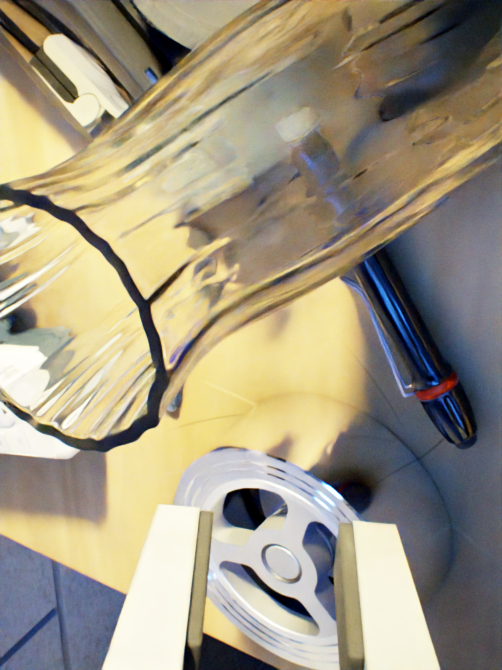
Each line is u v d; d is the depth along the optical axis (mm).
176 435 647
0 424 664
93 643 1415
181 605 177
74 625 1373
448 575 592
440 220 508
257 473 559
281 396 592
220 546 595
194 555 189
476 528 571
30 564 1277
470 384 537
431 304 528
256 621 605
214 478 575
